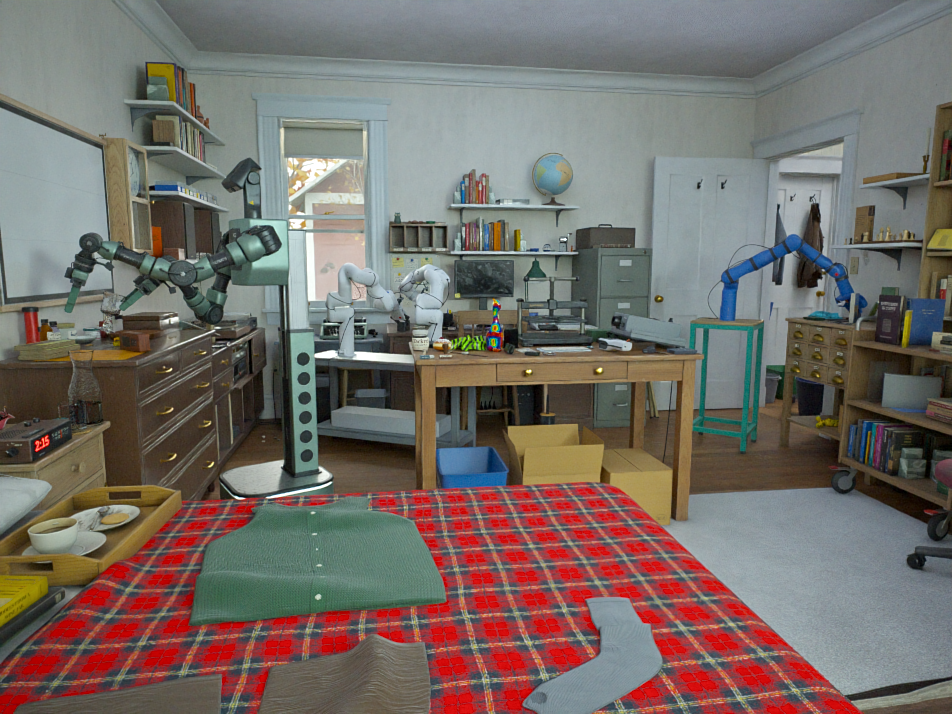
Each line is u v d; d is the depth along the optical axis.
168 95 3.577
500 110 5.005
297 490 2.733
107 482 2.334
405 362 3.893
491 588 1.234
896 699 1.781
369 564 1.312
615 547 1.415
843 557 2.658
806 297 6.260
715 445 4.329
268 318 4.947
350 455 4.081
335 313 4.110
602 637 1.062
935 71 3.594
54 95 2.739
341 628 1.097
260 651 1.031
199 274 2.415
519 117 5.034
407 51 4.517
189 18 3.918
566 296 5.294
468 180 4.824
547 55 4.595
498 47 4.429
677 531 2.914
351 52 4.541
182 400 2.849
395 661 0.981
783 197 6.091
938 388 3.083
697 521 3.028
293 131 4.811
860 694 1.803
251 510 1.622
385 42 4.335
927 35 3.642
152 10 3.739
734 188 5.163
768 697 0.924
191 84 3.912
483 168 5.048
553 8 3.753
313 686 0.938
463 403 4.348
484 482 2.797
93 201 3.060
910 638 2.080
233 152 4.759
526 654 1.025
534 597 1.201
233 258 2.453
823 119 4.440
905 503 3.279
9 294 2.351
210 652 1.028
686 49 4.458
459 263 4.888
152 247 3.593
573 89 5.049
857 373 3.355
